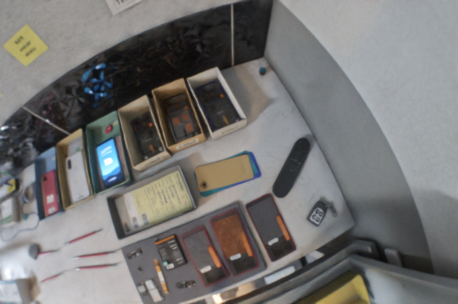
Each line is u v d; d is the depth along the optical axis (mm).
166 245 440
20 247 442
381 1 165
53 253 442
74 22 256
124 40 354
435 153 182
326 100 400
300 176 486
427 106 174
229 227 450
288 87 542
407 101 205
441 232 186
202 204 477
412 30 147
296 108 539
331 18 269
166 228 463
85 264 436
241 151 510
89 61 350
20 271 417
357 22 224
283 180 471
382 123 269
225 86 530
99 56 353
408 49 167
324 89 390
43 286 408
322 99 413
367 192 367
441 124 160
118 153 517
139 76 470
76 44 300
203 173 493
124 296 413
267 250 439
